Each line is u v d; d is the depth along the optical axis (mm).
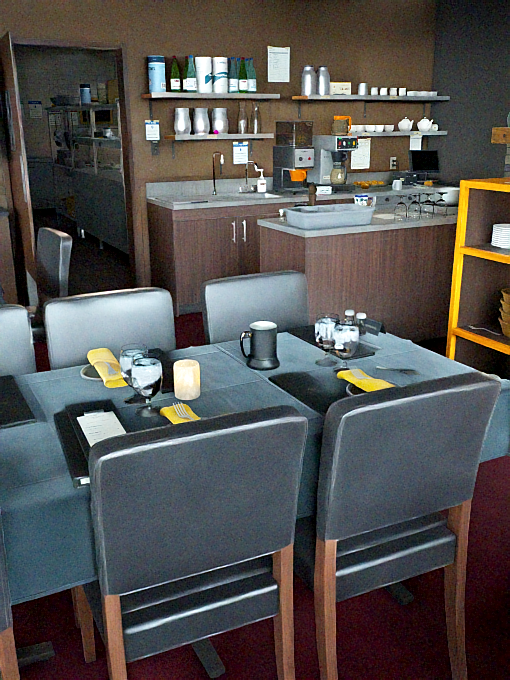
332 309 4177
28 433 1737
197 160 5852
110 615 1425
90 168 9205
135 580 1419
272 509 1500
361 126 6233
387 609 2197
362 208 4262
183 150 5770
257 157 6105
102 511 1314
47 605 2225
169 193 5802
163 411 1783
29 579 1454
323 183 6152
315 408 1853
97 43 5211
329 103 6292
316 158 6131
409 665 1970
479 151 6352
